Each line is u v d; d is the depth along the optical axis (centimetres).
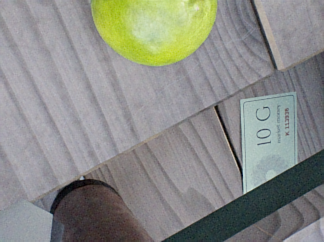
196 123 63.7
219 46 25.5
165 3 19.9
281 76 65.7
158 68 24.8
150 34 20.2
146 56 20.9
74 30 23.4
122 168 62.2
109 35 21.0
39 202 60.2
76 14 23.3
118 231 49.1
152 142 62.6
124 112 24.8
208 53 25.4
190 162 64.5
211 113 64.0
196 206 65.9
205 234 29.1
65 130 24.2
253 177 67.2
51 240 7.5
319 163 30.8
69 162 24.5
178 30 20.3
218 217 29.9
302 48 26.7
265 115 66.0
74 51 23.6
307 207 22.7
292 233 21.7
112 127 24.8
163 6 19.9
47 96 23.7
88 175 61.2
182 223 65.8
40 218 7.6
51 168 24.3
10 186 24.0
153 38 20.3
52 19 23.1
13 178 23.9
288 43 26.5
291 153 68.0
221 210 30.4
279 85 65.8
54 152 24.2
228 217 29.6
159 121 25.4
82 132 24.4
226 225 29.1
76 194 57.9
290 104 66.7
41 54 23.2
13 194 24.1
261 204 29.5
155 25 20.1
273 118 66.4
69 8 23.2
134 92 24.7
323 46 27.1
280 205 28.8
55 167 24.4
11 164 23.8
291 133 67.5
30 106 23.5
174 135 63.2
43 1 22.8
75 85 23.9
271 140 66.9
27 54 23.1
